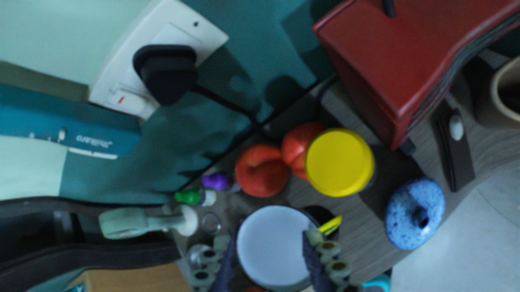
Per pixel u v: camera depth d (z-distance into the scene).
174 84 0.191
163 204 0.578
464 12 0.118
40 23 0.117
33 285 0.659
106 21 0.151
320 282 0.113
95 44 0.165
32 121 0.114
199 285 0.115
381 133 0.297
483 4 0.114
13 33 0.118
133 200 0.481
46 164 0.222
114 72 0.179
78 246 0.844
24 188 0.232
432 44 0.132
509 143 0.243
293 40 0.315
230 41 0.267
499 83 0.231
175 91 0.198
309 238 0.159
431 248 0.894
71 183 0.301
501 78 0.218
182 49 0.192
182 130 0.369
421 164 0.326
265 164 0.364
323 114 0.409
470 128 0.274
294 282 0.259
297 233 0.268
